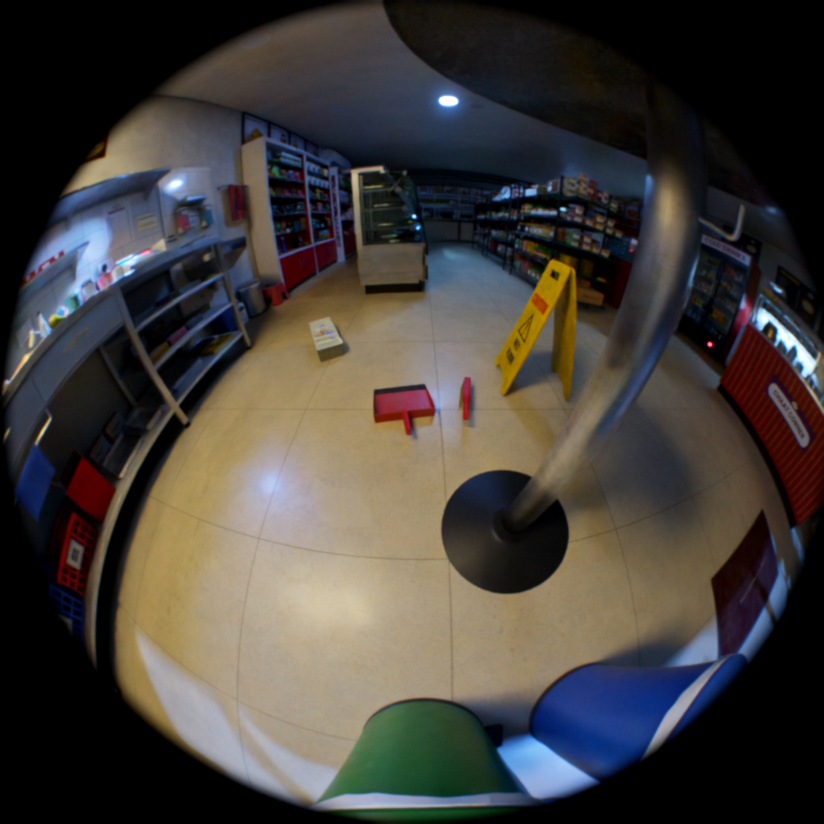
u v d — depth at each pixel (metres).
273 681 0.261
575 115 0.114
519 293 2.335
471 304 1.962
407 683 0.321
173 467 0.731
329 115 1.344
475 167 4.442
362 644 0.400
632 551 0.508
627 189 2.412
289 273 2.376
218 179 0.972
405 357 1.312
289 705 0.211
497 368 1.240
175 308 1.107
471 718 0.202
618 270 2.175
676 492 0.619
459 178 5.216
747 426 0.769
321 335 1.355
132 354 0.716
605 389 0.247
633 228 3.206
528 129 1.629
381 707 0.259
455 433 0.920
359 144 2.660
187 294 0.801
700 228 0.069
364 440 0.896
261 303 1.983
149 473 0.677
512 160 3.302
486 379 1.168
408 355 1.327
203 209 1.003
